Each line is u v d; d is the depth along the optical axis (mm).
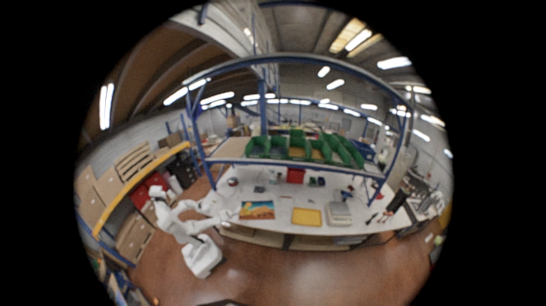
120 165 783
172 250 1410
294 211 1200
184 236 845
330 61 330
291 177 1558
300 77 5861
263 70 1358
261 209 1258
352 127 7208
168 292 693
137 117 1218
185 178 2824
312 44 1913
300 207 1244
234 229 1632
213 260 1134
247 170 1985
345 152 920
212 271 1252
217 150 1406
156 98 1132
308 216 1126
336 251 1383
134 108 701
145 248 1214
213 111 6619
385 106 3999
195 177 3269
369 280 702
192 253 1163
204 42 271
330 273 1104
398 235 956
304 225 1035
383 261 820
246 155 1102
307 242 1409
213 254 1198
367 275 799
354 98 5373
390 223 751
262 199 1388
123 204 1182
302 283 1080
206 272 1074
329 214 1053
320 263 1286
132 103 587
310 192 1438
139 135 1491
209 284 1060
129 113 755
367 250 1177
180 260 1290
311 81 5850
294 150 1163
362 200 1198
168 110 2266
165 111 2162
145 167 1429
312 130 5347
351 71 326
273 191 1499
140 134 1520
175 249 1444
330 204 1110
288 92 7070
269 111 8225
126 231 847
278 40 2001
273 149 1221
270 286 1100
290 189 1513
